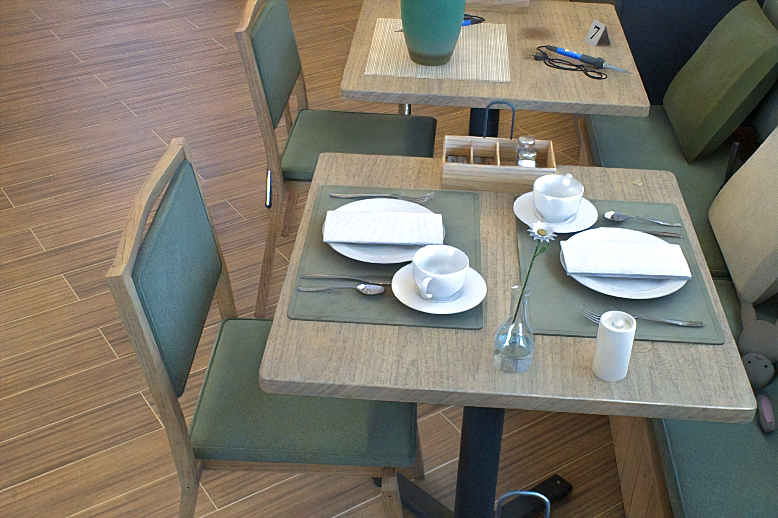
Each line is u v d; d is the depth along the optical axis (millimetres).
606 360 1392
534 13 2707
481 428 1835
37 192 3315
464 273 1518
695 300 1577
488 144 1937
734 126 2559
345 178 1892
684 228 1762
